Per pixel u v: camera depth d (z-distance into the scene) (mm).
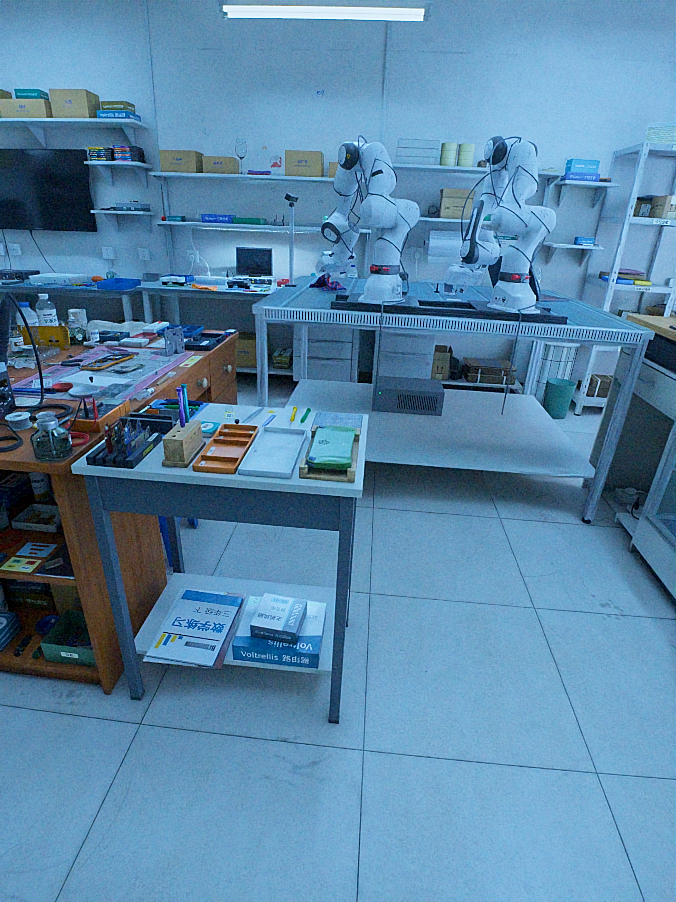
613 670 1517
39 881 960
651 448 2485
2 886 947
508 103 3230
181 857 1016
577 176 3250
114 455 1028
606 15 2979
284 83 3293
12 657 1365
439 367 3669
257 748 1246
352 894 972
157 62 3298
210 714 1327
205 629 1371
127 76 3348
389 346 3446
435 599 1786
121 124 3313
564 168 3361
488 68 3157
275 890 972
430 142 3165
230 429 1228
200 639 1337
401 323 1943
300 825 1086
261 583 1574
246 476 1014
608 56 3068
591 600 1809
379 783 1179
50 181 3602
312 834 1070
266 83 3301
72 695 1355
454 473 2704
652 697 1429
